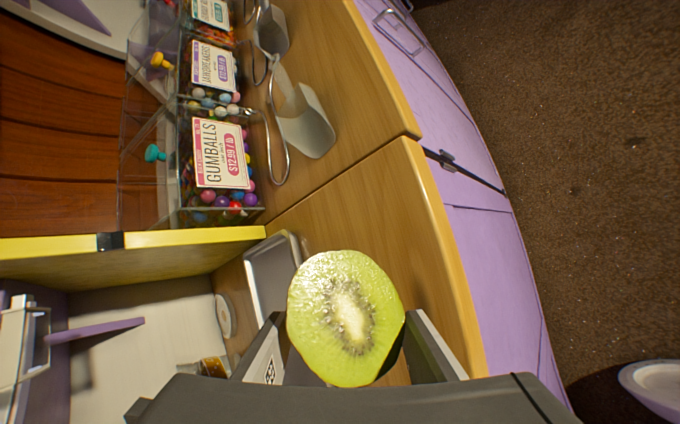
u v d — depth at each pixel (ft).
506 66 2.471
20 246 0.563
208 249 1.090
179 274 1.566
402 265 0.660
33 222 1.274
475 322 0.589
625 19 1.848
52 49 1.608
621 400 1.956
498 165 2.719
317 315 0.315
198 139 1.121
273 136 1.214
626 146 1.843
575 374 2.153
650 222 1.781
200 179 1.074
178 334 1.584
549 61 2.164
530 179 2.457
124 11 1.928
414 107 0.941
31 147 1.364
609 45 1.892
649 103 1.767
